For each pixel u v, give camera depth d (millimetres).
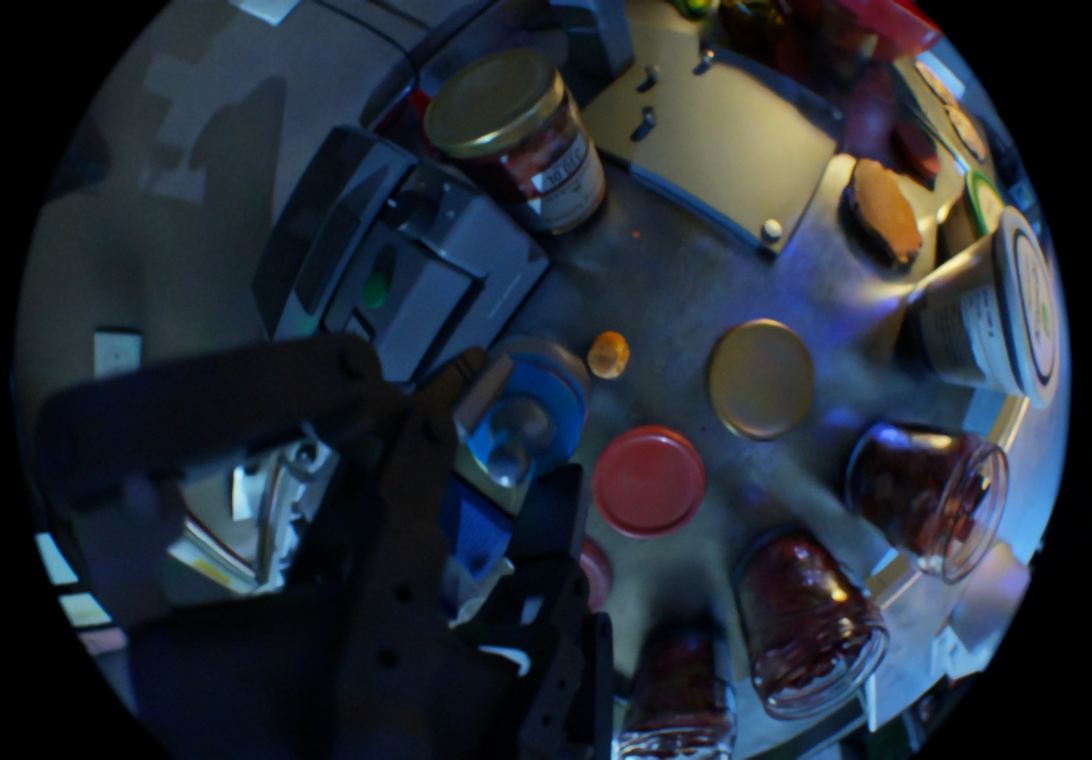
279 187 260
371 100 267
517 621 75
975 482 54
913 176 119
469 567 260
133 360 176
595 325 238
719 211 194
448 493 269
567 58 233
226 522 463
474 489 273
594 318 239
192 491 350
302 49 149
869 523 127
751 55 173
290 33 121
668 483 207
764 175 178
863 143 142
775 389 182
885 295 152
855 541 157
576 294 243
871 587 158
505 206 202
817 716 590
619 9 142
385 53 224
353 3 137
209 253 229
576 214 218
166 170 117
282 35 116
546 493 106
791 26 140
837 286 171
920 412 137
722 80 181
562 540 83
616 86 217
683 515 202
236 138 171
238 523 501
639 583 222
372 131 278
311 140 250
